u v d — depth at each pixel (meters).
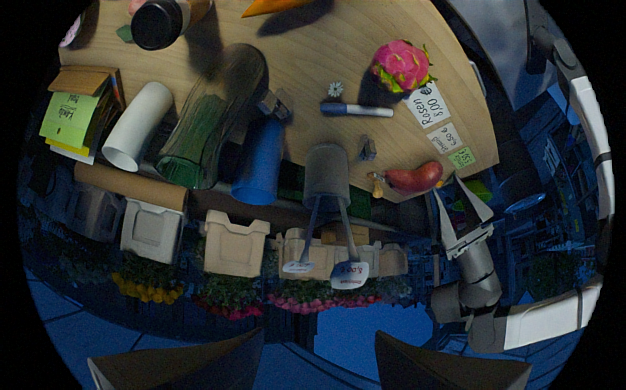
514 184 0.864
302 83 0.260
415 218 1.297
